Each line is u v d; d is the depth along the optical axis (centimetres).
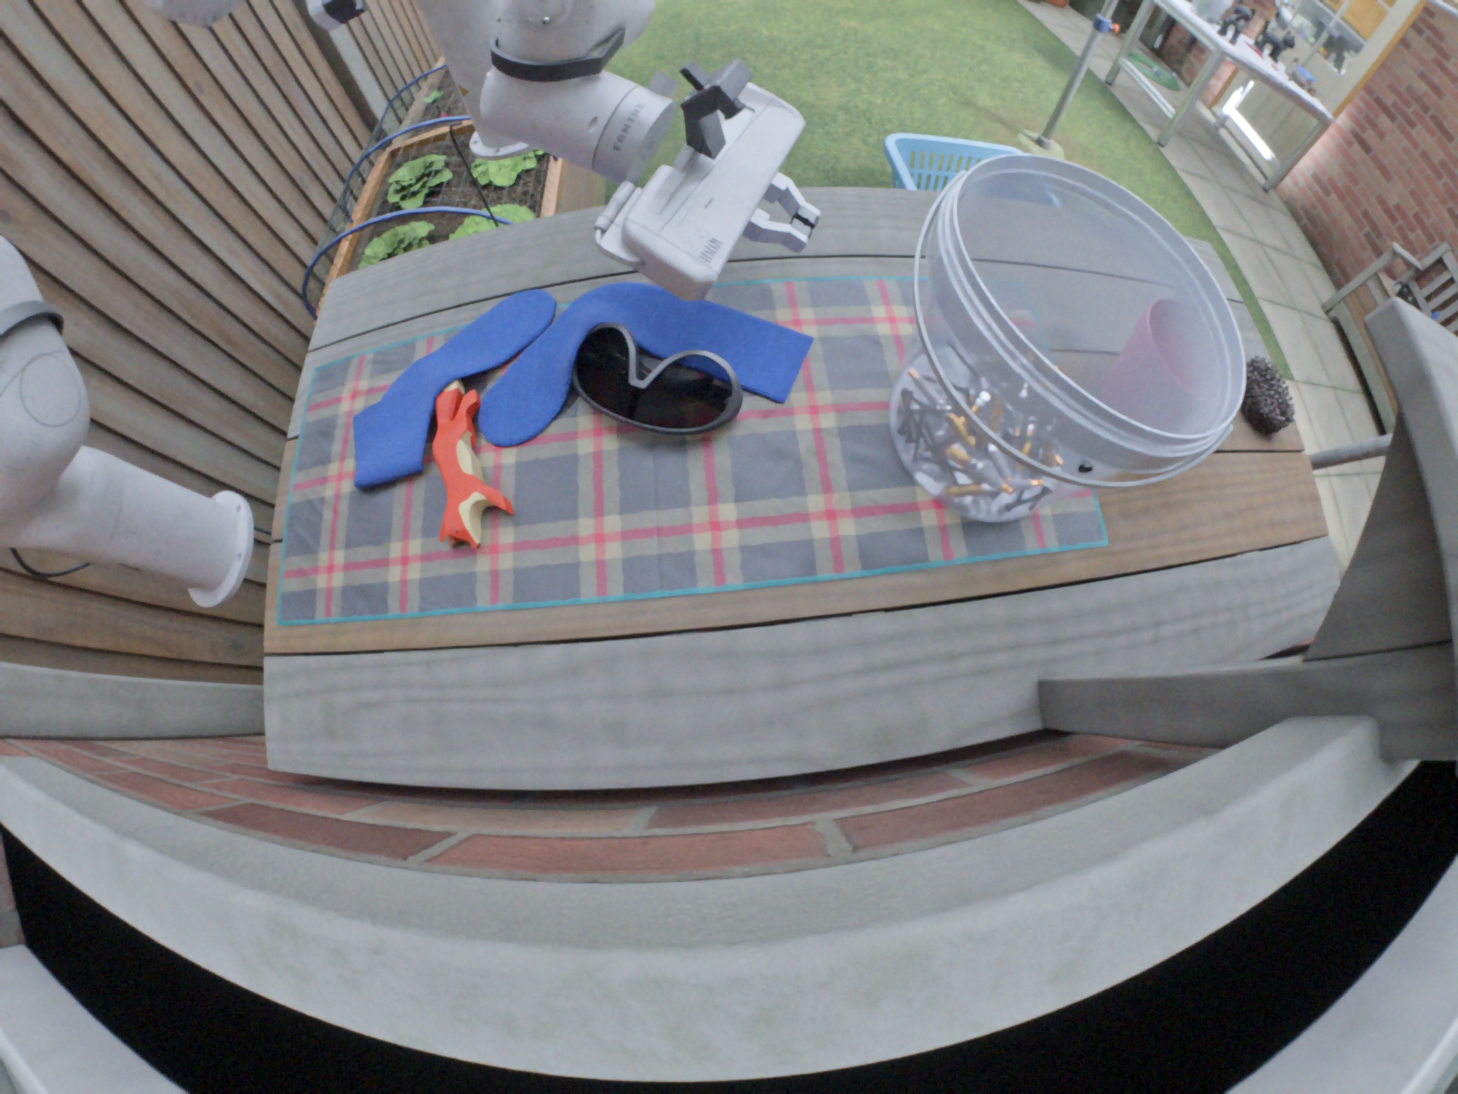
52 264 27.5
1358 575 10.2
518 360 42.1
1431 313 89.5
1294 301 148.3
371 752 35.2
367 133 106.4
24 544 16.3
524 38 21.4
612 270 44.6
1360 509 123.0
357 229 71.4
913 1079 7.7
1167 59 203.1
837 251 44.6
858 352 41.8
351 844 23.2
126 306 45.0
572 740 35.4
